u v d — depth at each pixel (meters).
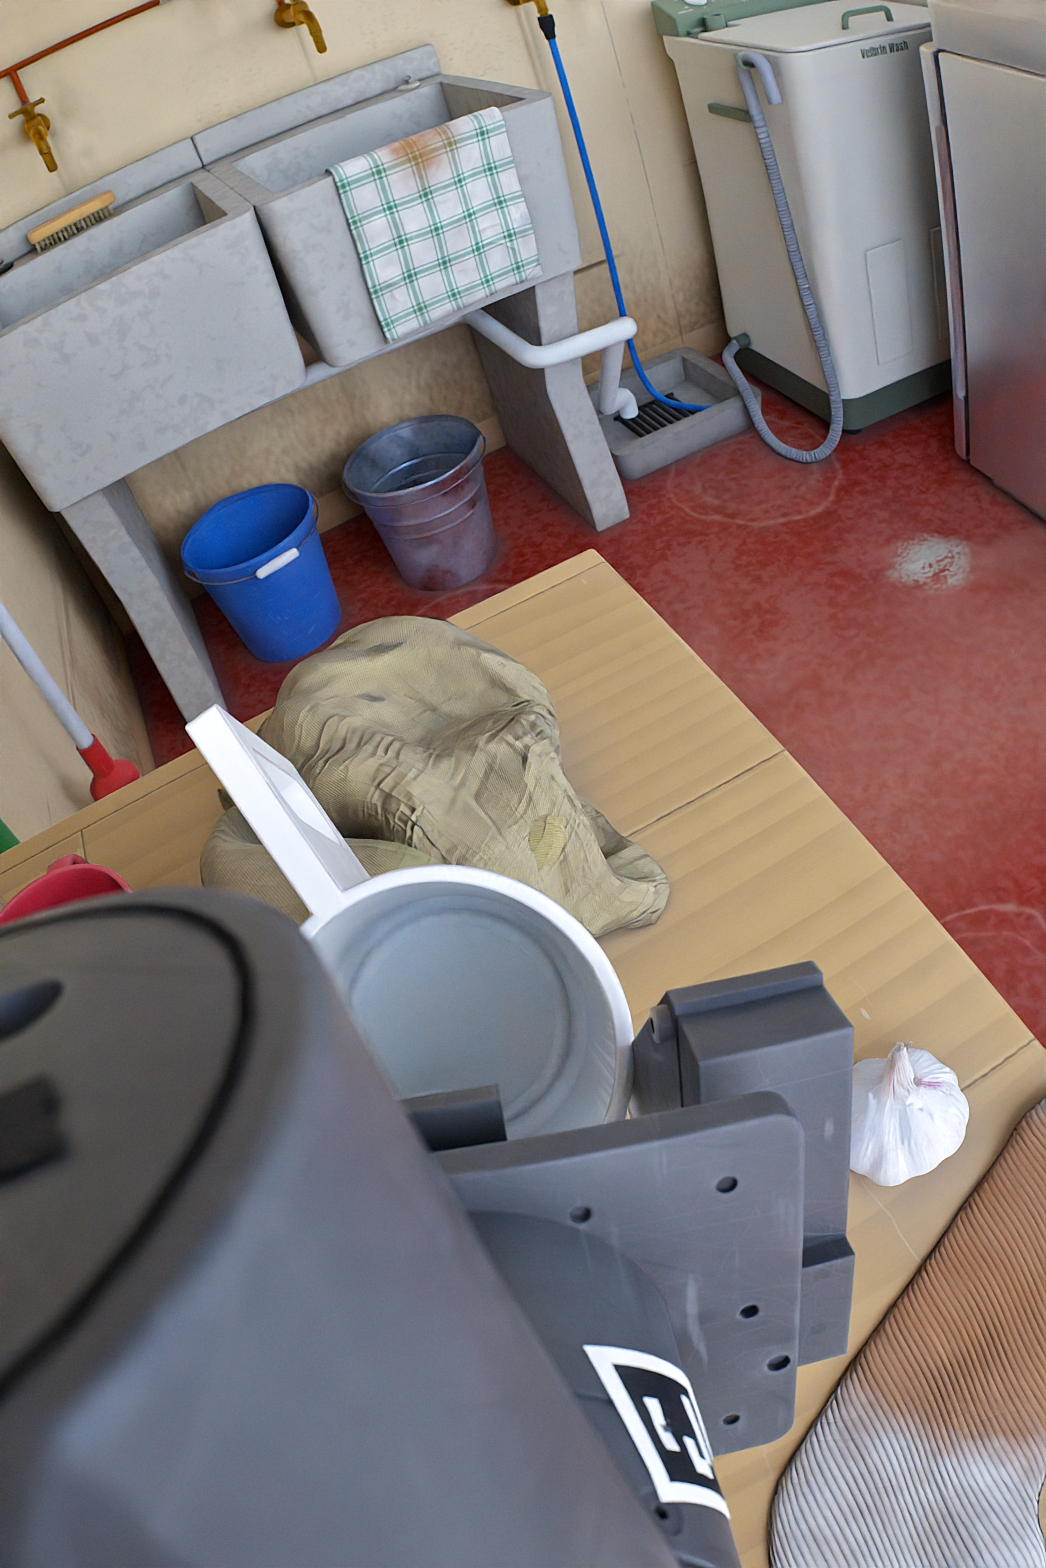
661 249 2.365
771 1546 0.284
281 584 2.059
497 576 2.199
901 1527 0.273
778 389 2.342
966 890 1.428
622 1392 0.109
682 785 0.521
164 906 0.060
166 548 2.371
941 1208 0.350
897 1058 0.346
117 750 1.826
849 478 2.115
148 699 2.259
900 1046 0.350
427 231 1.595
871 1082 0.353
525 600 0.648
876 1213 0.358
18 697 1.362
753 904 0.465
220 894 0.059
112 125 1.763
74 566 2.205
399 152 1.504
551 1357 0.111
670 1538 0.090
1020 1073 0.374
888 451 2.144
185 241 1.475
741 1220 0.139
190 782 0.623
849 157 1.754
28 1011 0.057
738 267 2.203
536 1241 0.131
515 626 0.634
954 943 0.422
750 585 1.975
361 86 1.871
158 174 1.837
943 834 1.500
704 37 1.784
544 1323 0.117
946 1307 0.321
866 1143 0.345
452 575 2.185
